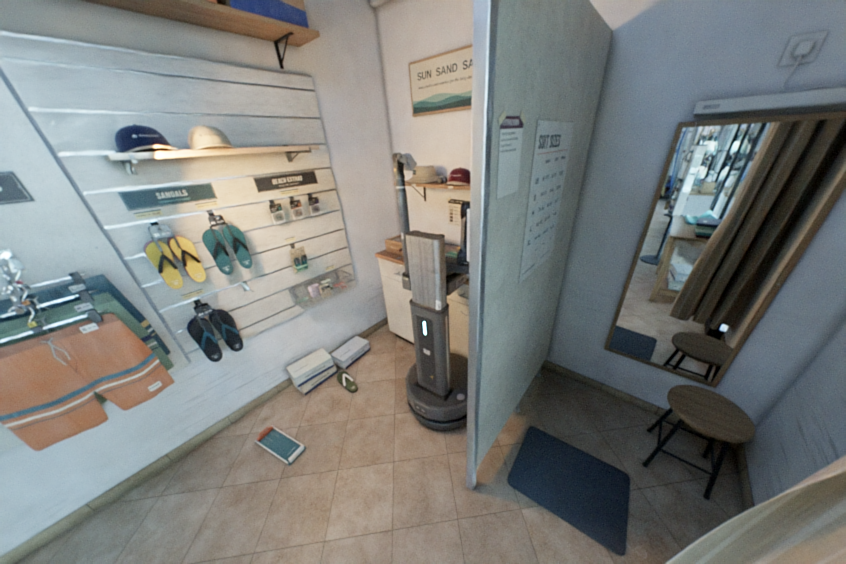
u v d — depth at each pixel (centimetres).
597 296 174.1
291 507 143.7
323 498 146.7
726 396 151.6
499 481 149.8
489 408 132.6
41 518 132.3
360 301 252.5
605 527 129.6
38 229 109.0
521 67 71.4
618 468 152.7
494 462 158.8
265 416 194.2
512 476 151.2
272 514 141.3
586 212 158.8
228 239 153.9
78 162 112.0
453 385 179.9
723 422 127.0
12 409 94.4
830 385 109.8
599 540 125.5
